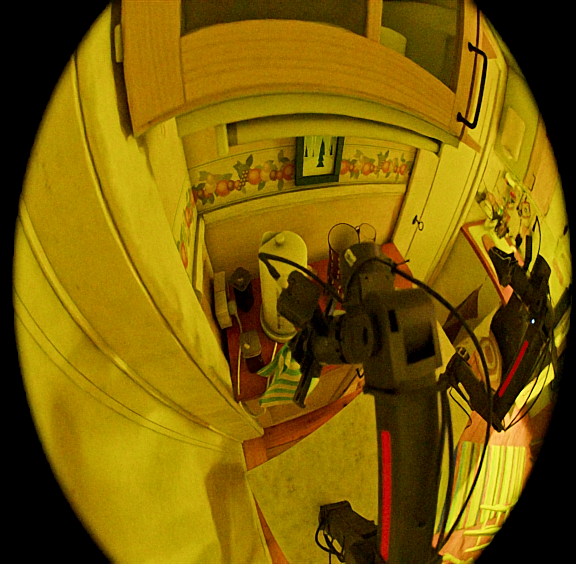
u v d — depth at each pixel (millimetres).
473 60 109
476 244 979
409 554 66
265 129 208
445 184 783
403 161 634
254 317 669
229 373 553
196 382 372
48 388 59
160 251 214
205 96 130
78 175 77
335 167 571
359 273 223
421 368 126
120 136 108
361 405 569
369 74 151
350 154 571
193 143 408
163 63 92
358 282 215
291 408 900
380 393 140
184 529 235
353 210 728
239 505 666
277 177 557
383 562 78
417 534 75
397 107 186
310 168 560
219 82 127
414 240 1007
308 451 498
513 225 1322
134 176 145
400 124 225
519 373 161
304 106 188
